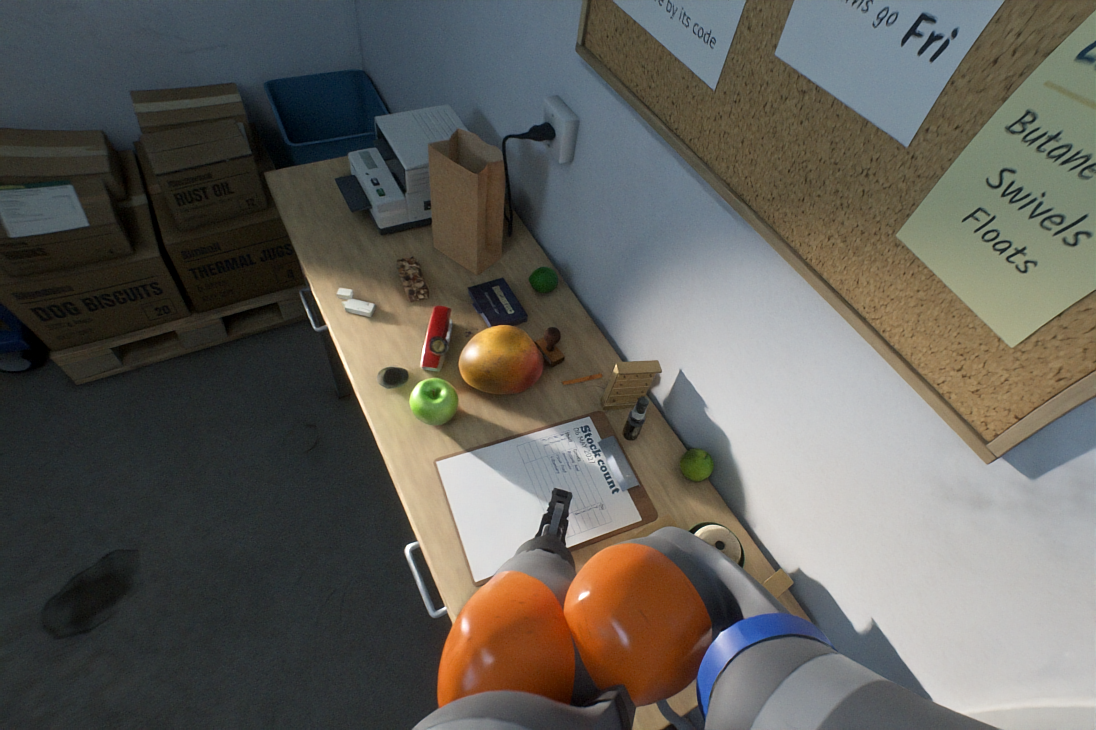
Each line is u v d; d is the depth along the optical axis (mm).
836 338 738
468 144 1176
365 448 1960
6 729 1458
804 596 958
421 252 1300
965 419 607
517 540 947
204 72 2025
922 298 605
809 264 717
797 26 625
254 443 1921
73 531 1695
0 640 1546
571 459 1044
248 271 1989
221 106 1925
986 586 665
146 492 1783
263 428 1956
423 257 1292
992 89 495
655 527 869
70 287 1730
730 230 837
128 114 2016
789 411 851
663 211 953
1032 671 658
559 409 1107
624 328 1177
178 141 1745
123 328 1908
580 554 951
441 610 963
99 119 1994
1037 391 538
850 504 807
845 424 770
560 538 719
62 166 1808
